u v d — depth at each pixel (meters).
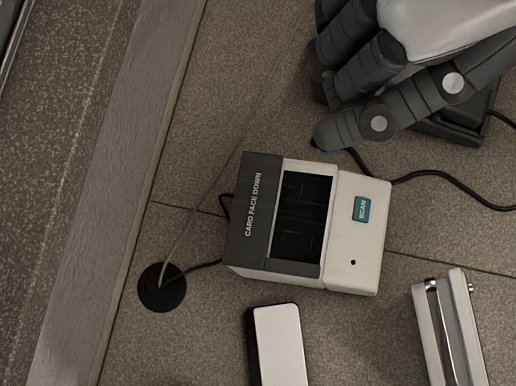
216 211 0.796
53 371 0.656
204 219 0.796
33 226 0.501
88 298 0.706
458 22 0.342
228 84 0.834
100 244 0.710
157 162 0.825
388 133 0.389
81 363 0.719
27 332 0.494
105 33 0.532
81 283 0.682
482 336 0.712
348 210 0.695
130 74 0.697
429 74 0.376
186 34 0.831
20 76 0.536
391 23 0.356
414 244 0.749
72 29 0.539
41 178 0.510
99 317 0.744
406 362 0.719
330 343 0.737
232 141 0.814
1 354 0.480
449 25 0.343
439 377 0.616
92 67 0.526
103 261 0.726
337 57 0.413
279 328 0.734
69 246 0.641
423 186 0.763
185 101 0.838
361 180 0.705
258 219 0.677
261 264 0.665
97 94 0.530
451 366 0.586
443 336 0.594
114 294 0.774
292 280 0.706
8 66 0.533
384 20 0.361
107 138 0.675
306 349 0.740
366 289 0.687
